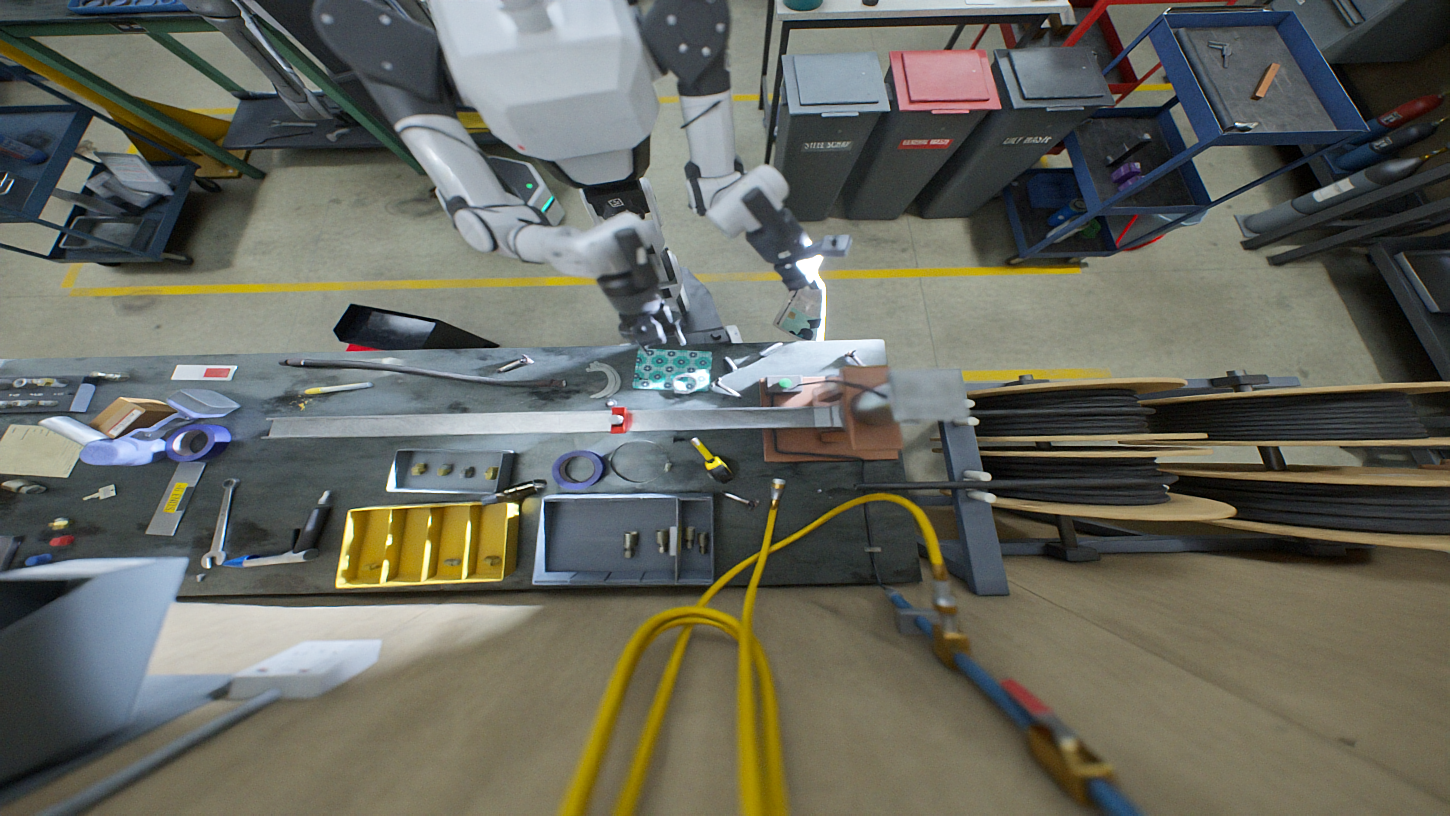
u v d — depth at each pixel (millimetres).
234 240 1991
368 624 614
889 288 1872
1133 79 1567
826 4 1290
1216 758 331
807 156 1504
